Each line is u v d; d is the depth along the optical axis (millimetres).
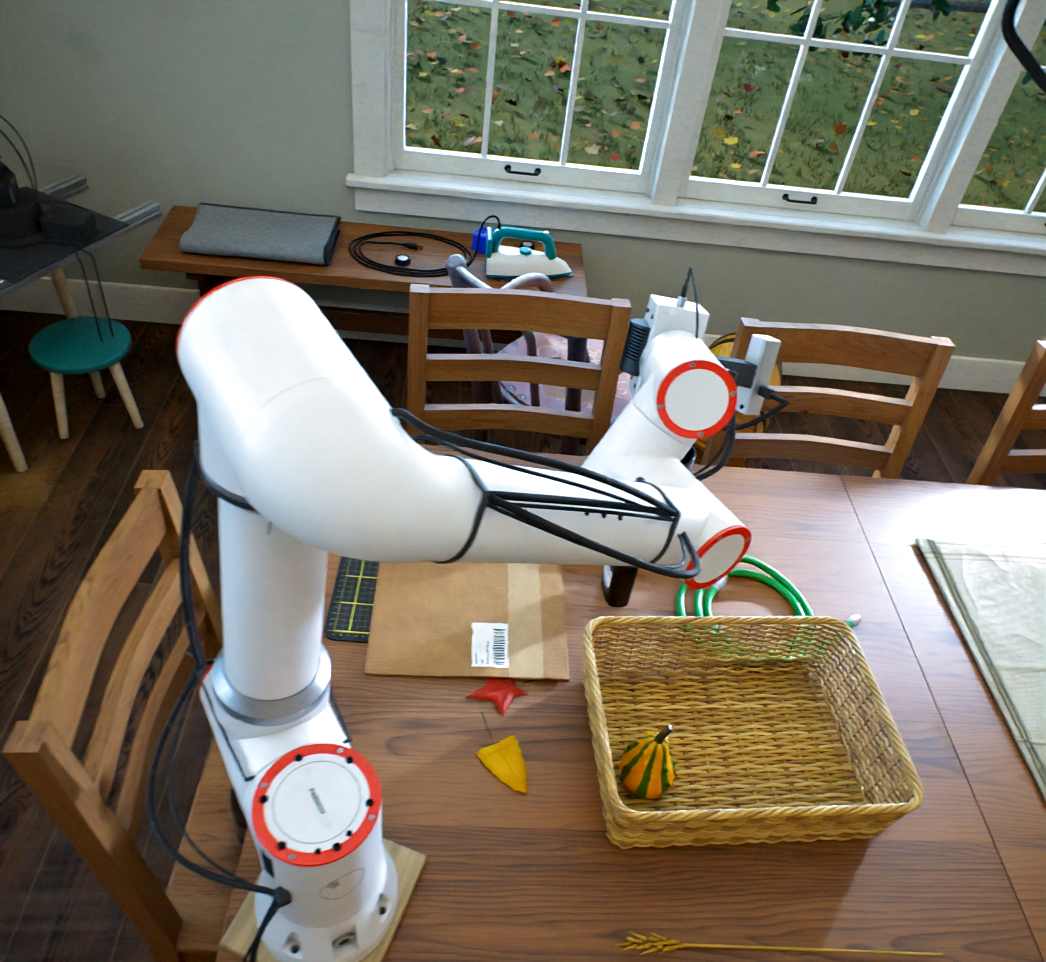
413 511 562
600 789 1058
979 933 997
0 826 1688
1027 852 1078
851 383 3204
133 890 1039
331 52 2432
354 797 796
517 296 1568
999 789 1139
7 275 2129
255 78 2473
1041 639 1330
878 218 2867
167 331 2954
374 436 557
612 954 934
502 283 2566
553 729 1128
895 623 1334
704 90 2581
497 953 921
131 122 2547
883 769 1068
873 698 1107
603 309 1581
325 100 2518
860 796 1100
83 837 947
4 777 1760
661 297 1017
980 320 3075
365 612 1229
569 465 623
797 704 1202
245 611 747
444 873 976
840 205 2835
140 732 1117
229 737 852
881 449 1751
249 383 575
